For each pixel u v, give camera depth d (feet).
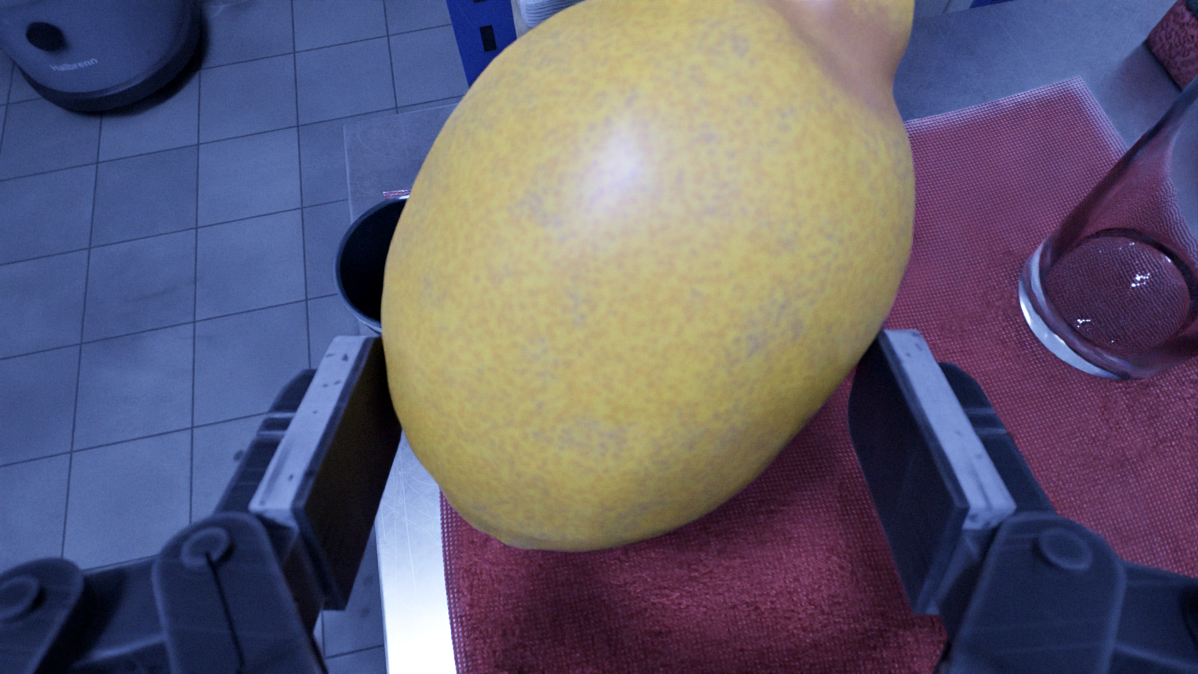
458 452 0.321
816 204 0.268
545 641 0.772
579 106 0.270
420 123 1.064
